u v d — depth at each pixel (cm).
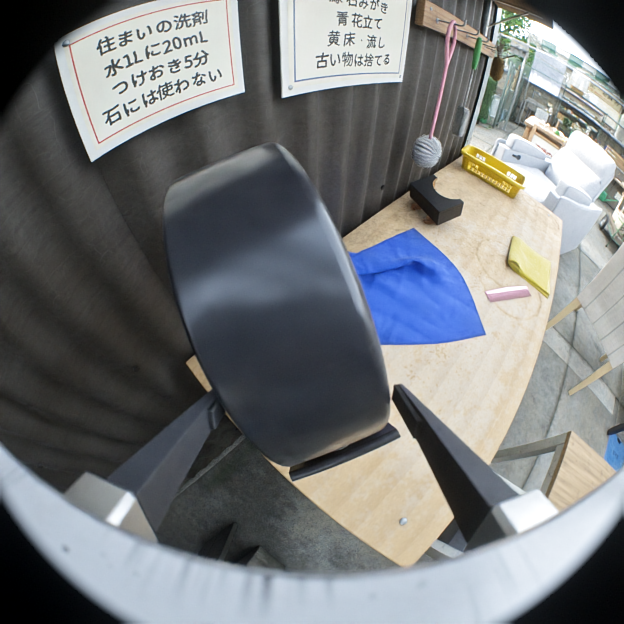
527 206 72.7
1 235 10.6
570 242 144.3
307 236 8.1
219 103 21.6
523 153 146.3
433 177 61.2
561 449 39.2
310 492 32.4
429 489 31.9
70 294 20.7
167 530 75.8
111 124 14.0
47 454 24.9
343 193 49.3
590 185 114.2
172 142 21.5
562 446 39.6
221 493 88.9
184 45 13.1
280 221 8.1
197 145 23.0
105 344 27.8
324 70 25.1
